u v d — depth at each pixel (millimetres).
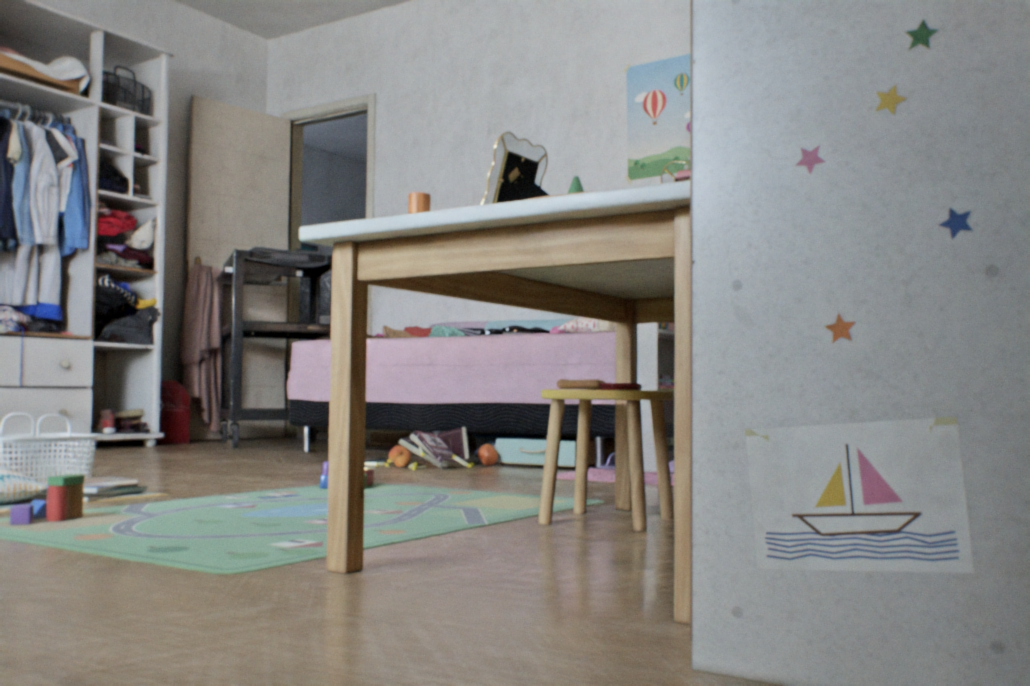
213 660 1064
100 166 4852
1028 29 898
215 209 5880
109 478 2734
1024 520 880
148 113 5196
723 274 1048
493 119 5441
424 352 4376
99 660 1060
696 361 1060
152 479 3230
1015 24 904
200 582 1498
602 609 1337
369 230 1529
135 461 4044
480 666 1051
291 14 6042
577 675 1021
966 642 902
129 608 1314
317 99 6203
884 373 953
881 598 944
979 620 897
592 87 5102
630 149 4961
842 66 989
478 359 4211
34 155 4634
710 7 1071
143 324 5055
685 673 1032
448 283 1855
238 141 6012
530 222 1421
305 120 6306
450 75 5623
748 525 1020
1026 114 895
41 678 992
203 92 6019
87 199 4794
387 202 5840
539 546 1886
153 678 996
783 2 1026
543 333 4405
